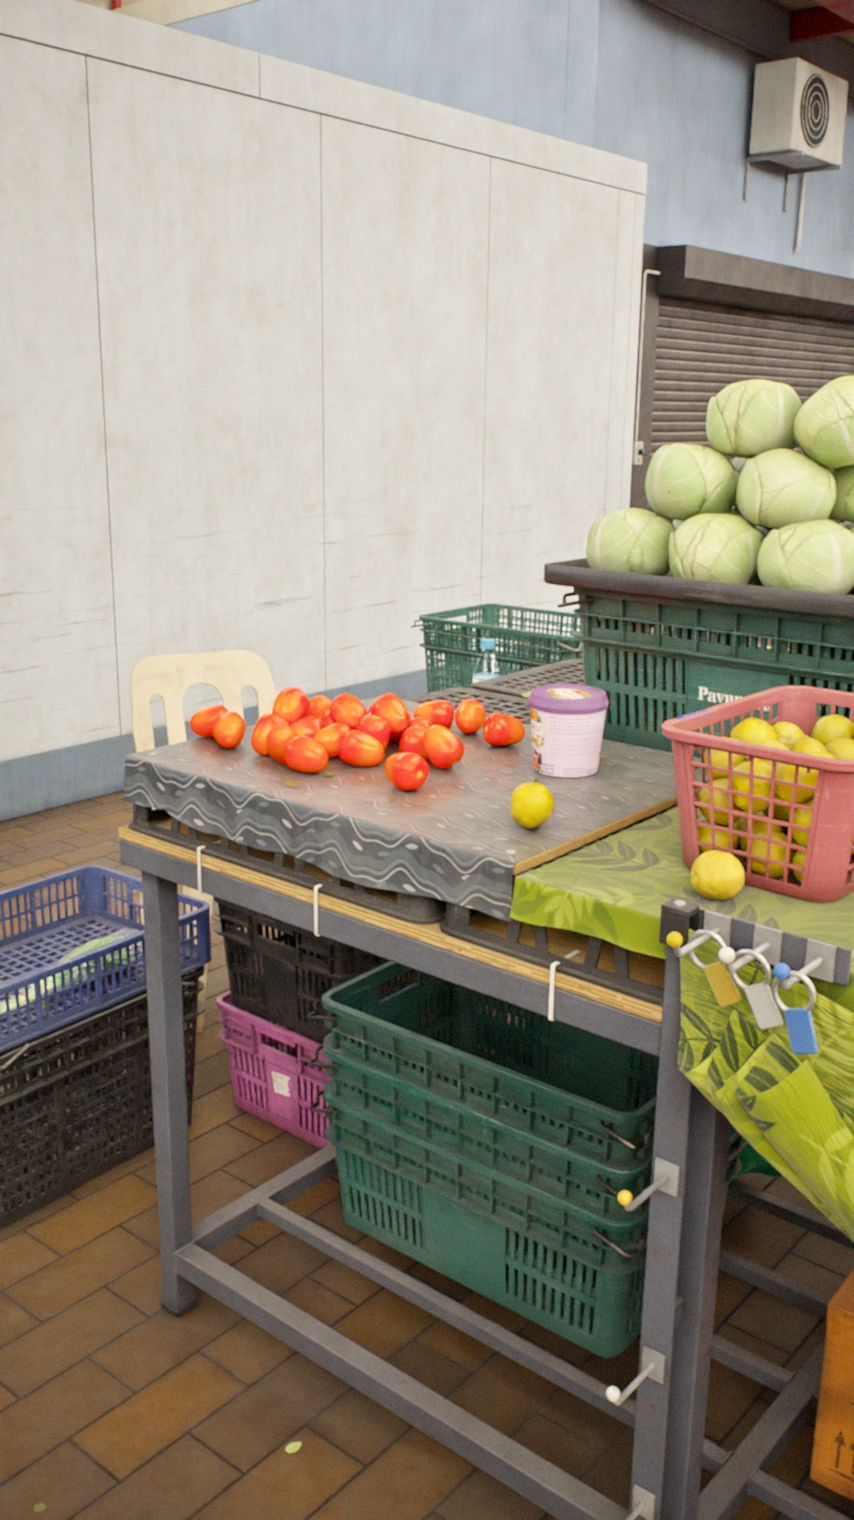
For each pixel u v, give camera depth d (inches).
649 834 64.90
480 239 245.26
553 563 82.11
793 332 389.25
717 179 333.43
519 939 61.51
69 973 94.56
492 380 255.59
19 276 174.50
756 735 61.58
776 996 47.65
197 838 73.19
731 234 343.78
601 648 81.67
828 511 75.11
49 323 179.20
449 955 61.82
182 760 75.06
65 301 180.48
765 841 56.54
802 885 55.96
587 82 288.28
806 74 330.39
